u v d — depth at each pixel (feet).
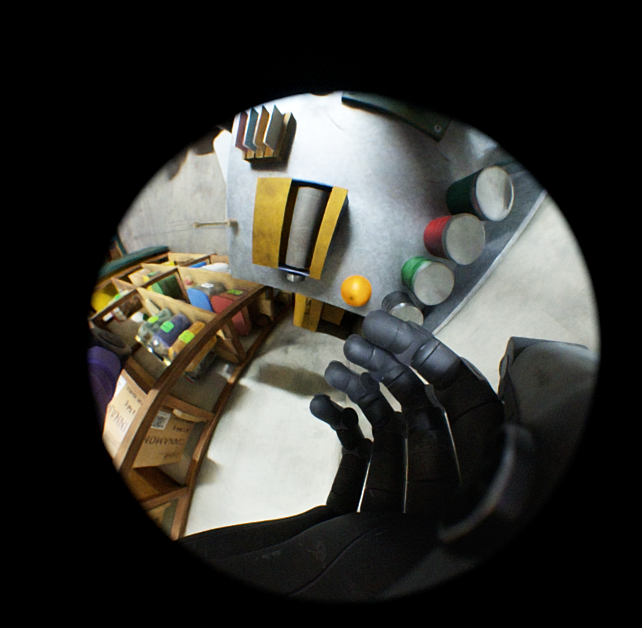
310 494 1.151
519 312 0.242
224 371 1.830
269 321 3.070
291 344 2.878
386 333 0.230
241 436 1.347
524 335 0.220
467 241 0.323
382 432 0.276
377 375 0.330
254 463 1.178
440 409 0.210
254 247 0.534
